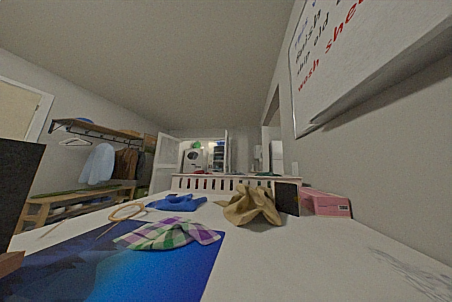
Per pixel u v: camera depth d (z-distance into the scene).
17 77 1.058
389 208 0.223
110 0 0.693
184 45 0.943
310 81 0.485
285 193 0.329
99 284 0.120
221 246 0.182
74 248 0.171
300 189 0.412
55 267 0.139
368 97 0.255
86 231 0.216
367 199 0.263
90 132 1.544
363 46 0.265
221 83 1.363
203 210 0.331
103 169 1.302
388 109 0.225
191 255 0.161
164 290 0.115
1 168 0.129
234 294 0.114
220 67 1.144
